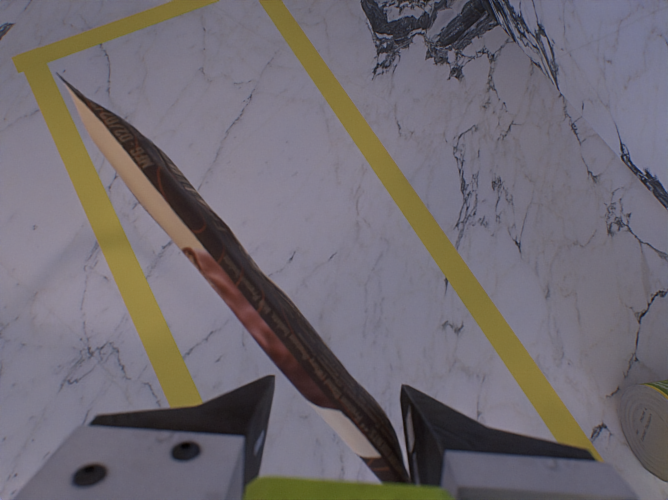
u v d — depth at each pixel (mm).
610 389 434
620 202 510
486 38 589
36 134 503
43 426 397
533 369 437
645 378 440
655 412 379
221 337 433
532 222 495
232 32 571
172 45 558
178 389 414
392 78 557
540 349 445
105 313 436
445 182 508
